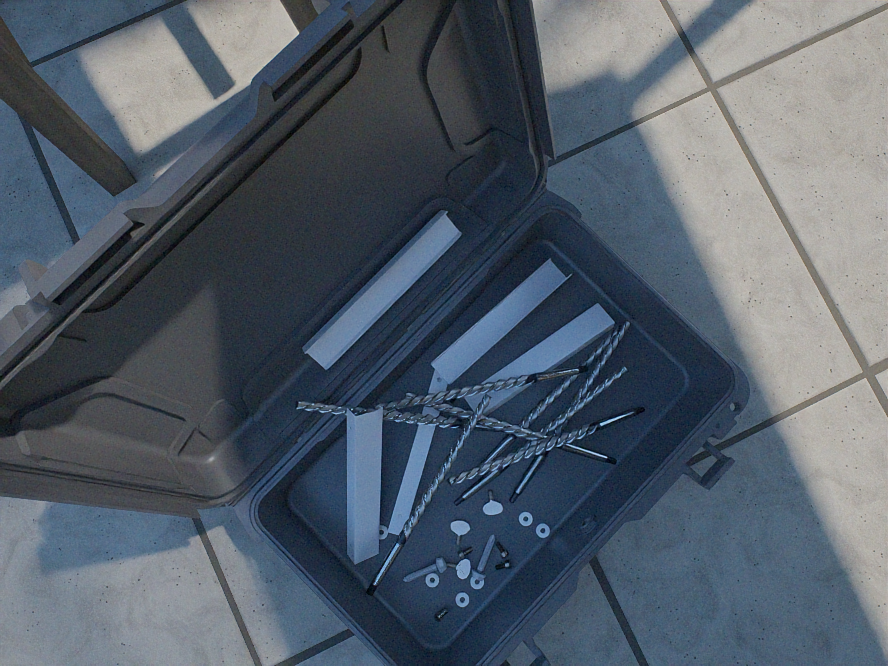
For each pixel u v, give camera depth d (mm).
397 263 589
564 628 677
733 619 678
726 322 712
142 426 499
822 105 740
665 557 685
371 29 359
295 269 510
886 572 684
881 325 713
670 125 737
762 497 692
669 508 691
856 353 711
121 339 430
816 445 699
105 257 333
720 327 712
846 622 678
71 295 329
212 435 571
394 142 496
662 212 726
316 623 676
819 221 725
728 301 715
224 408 558
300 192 459
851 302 715
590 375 688
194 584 679
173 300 441
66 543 684
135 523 686
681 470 602
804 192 729
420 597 674
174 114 736
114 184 707
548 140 554
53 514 687
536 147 571
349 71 418
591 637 676
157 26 748
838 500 692
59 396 420
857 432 700
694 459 698
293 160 436
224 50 745
